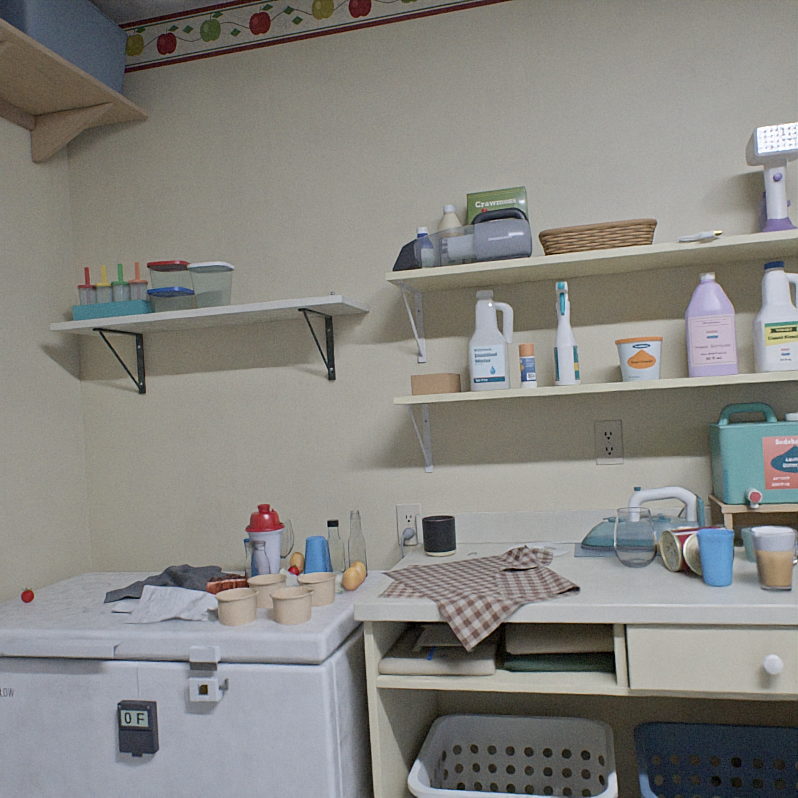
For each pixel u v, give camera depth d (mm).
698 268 1865
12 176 2067
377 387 2066
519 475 1974
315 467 2111
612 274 1914
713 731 1718
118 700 1543
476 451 2001
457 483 2014
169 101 2213
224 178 2172
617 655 1368
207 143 2185
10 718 1607
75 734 1568
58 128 2120
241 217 2160
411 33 2037
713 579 1409
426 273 1775
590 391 1687
